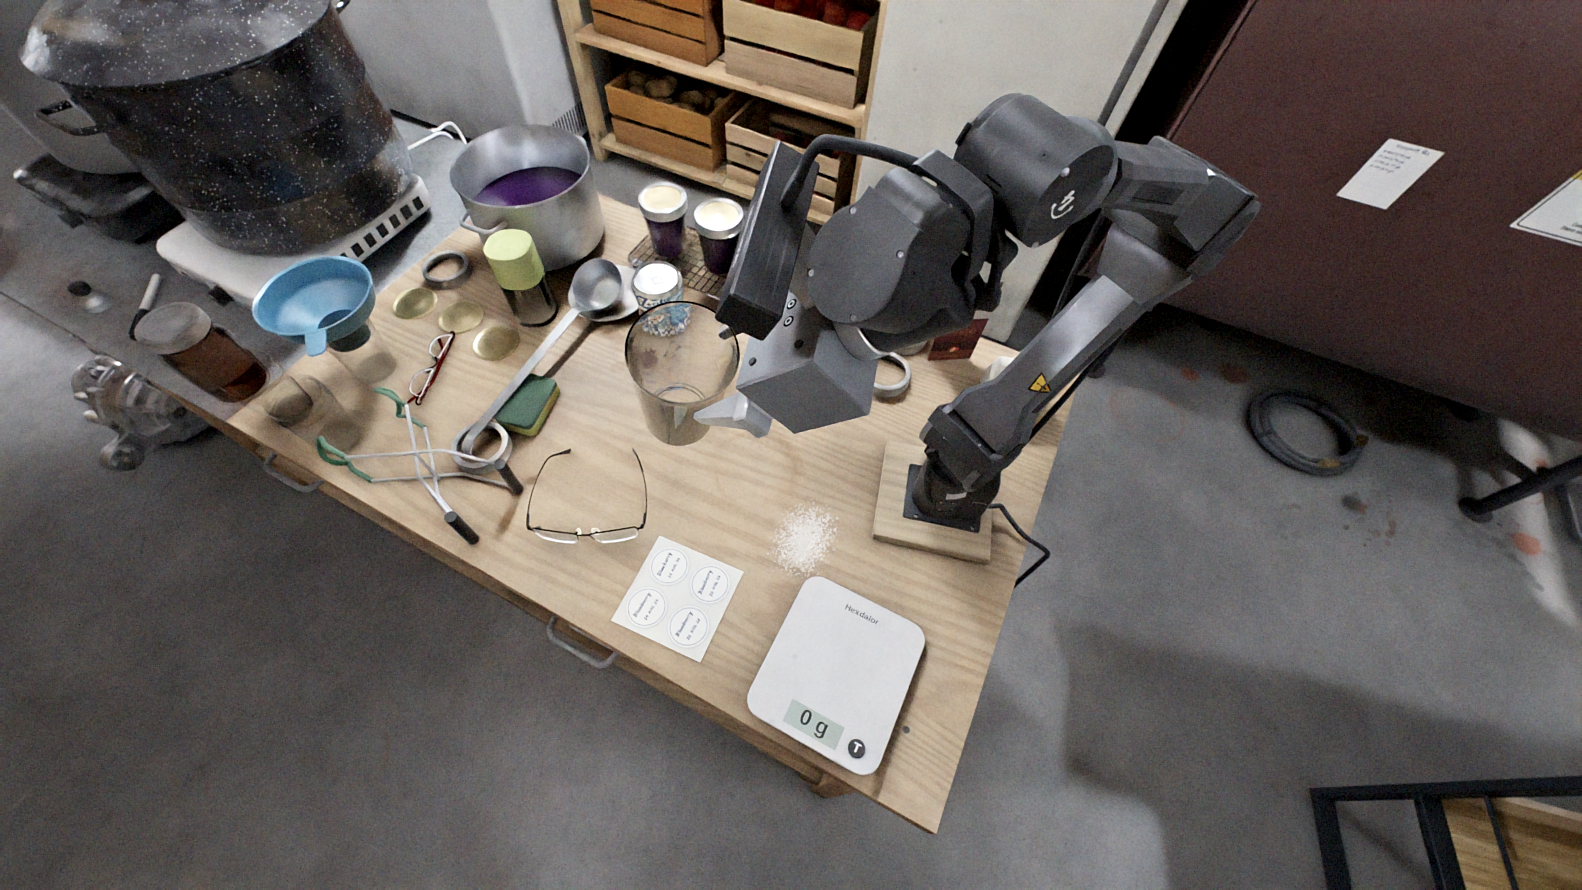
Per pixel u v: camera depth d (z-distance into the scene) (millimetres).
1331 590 1620
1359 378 2005
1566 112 995
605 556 732
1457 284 1243
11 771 1347
